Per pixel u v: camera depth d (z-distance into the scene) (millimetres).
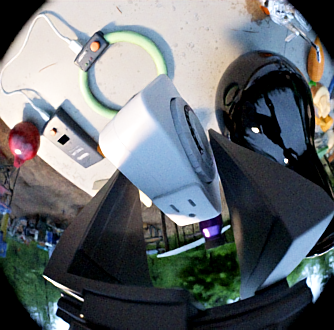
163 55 161
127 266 61
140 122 54
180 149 63
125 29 123
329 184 68
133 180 77
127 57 155
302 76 84
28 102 148
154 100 58
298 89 84
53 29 81
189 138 67
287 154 107
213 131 80
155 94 61
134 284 61
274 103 99
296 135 95
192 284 6695
